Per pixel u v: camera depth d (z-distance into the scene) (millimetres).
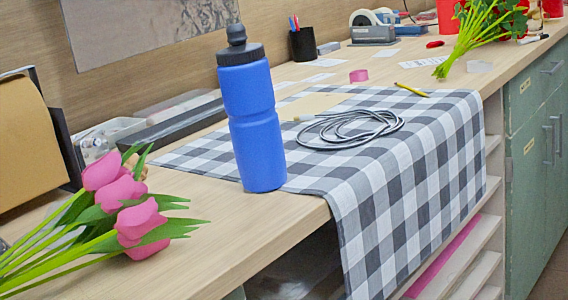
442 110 1013
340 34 1947
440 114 997
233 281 629
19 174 849
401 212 889
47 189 889
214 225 731
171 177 933
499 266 1517
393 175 859
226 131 1129
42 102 878
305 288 869
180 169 959
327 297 855
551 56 1611
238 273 633
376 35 1765
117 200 613
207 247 676
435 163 959
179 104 1376
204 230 722
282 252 689
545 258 1821
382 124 1003
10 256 599
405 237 910
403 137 908
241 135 767
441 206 999
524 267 1617
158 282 615
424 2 2397
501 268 1515
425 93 1120
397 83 1237
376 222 832
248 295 869
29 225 834
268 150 776
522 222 1534
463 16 1499
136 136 1156
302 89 1366
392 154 865
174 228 640
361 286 820
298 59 1694
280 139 792
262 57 746
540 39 1487
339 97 1221
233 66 733
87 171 623
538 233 1697
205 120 1173
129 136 1144
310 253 962
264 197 790
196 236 709
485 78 1193
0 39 1064
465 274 1416
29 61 1121
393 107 1092
